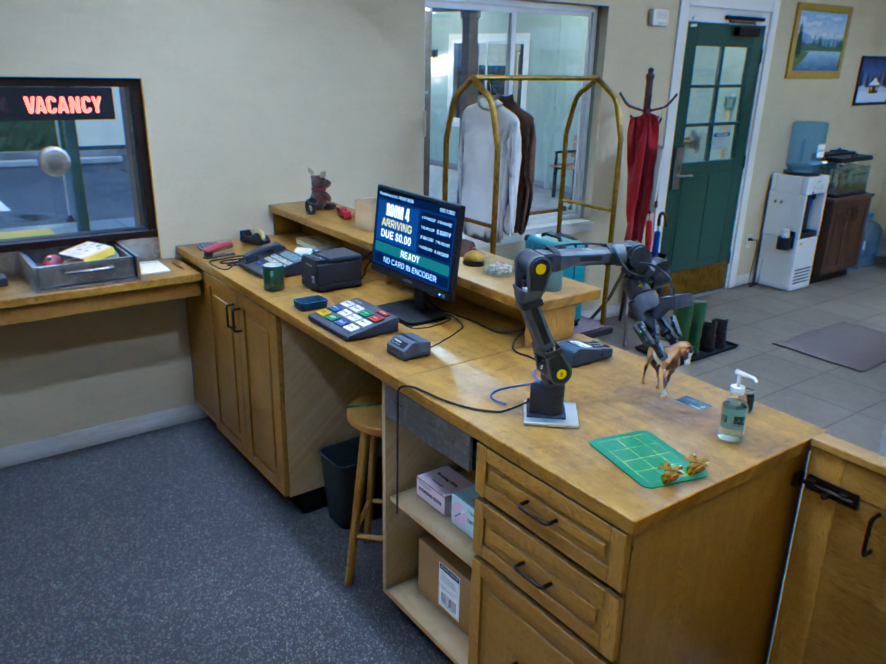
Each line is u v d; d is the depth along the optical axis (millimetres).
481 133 4168
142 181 3512
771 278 6565
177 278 3359
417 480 2441
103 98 3316
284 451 3038
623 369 2316
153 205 3563
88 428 3655
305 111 3848
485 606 2071
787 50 6072
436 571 2449
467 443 1987
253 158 3759
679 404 2088
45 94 3186
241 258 3274
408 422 2210
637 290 1921
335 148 4003
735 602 1958
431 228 2577
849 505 1863
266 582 2769
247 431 3323
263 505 3237
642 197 4998
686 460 1727
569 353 2316
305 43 3749
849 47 6573
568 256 1838
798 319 5776
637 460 1785
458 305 2876
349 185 4113
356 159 4094
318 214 3652
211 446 3709
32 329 3392
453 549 2207
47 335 3435
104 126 7559
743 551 1903
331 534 3052
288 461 3059
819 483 1915
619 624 1661
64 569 2818
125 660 2407
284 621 2582
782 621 2081
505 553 1941
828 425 4088
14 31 3047
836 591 1941
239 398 3328
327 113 3921
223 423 3583
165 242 3623
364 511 2848
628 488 1671
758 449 1856
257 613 2616
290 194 3927
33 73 3123
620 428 1943
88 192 10155
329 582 2776
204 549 2944
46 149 3256
